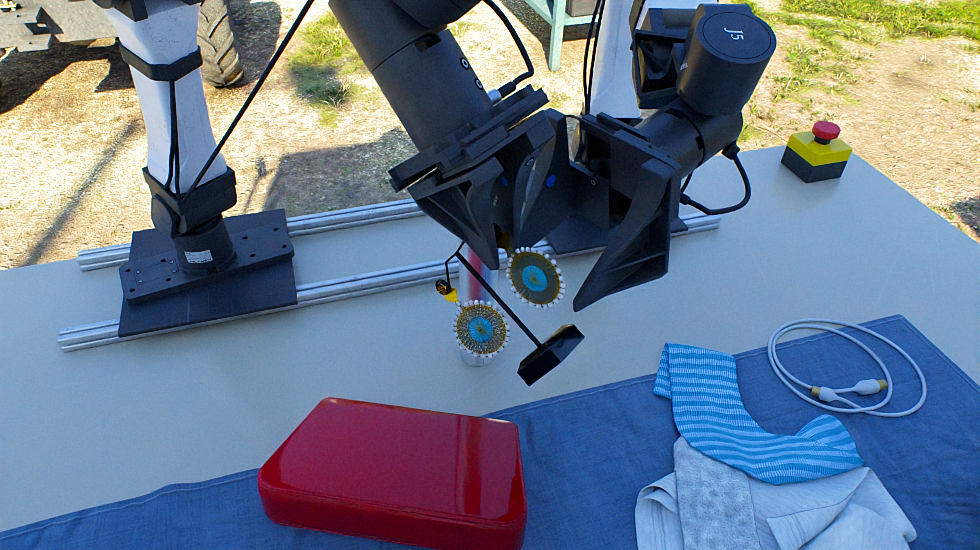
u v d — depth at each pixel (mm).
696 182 1037
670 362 739
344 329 780
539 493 624
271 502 569
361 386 716
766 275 872
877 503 620
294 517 576
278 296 781
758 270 879
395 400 703
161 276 788
